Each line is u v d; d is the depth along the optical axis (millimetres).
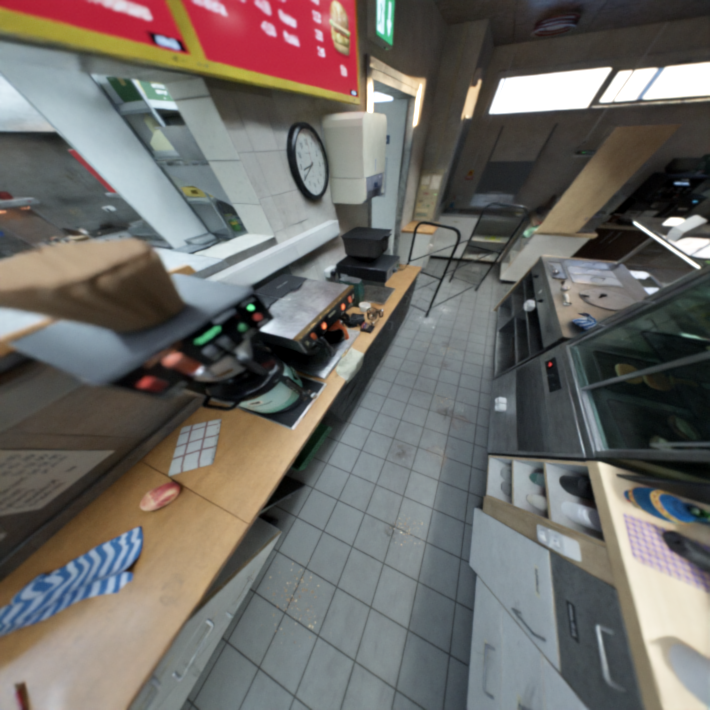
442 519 1207
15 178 2401
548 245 2446
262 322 447
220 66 494
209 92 547
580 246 2348
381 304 1448
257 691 843
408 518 1214
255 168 734
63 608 498
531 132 2365
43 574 547
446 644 909
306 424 845
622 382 921
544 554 728
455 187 3046
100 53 366
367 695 830
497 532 979
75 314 245
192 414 891
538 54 1947
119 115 1563
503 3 1342
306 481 1361
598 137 2242
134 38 380
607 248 2700
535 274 1835
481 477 1350
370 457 1454
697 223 1171
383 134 1023
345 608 986
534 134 2370
